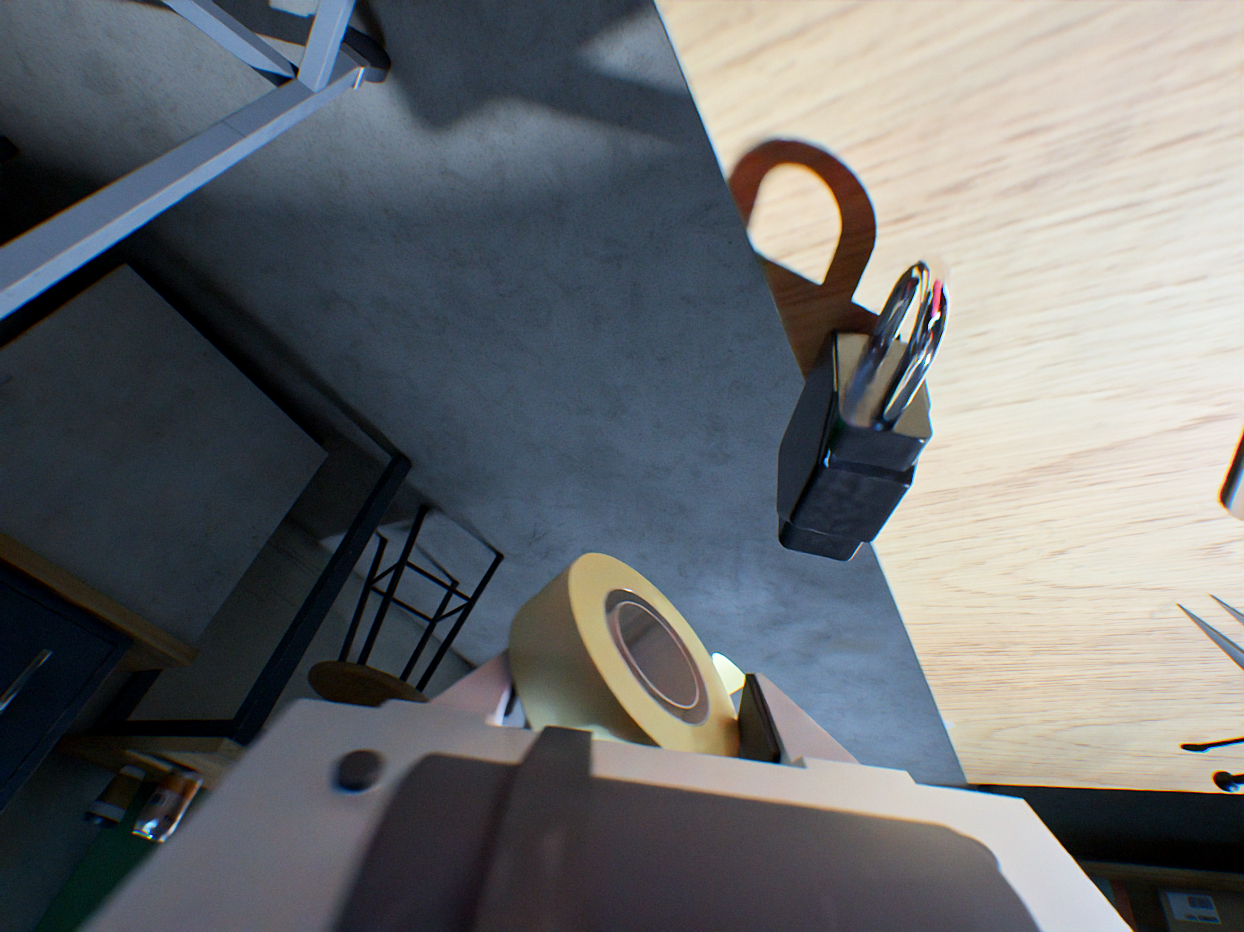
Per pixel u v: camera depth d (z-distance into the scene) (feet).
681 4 0.499
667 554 5.508
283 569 6.236
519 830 0.167
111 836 4.420
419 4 2.890
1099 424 0.688
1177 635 0.904
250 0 3.028
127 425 3.939
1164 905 6.493
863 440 0.561
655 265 3.573
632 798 0.192
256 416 4.683
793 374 3.901
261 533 4.535
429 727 0.297
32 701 3.311
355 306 4.249
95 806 4.134
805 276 0.638
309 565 6.484
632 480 4.914
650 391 4.238
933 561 0.902
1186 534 0.771
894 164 0.548
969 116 0.512
